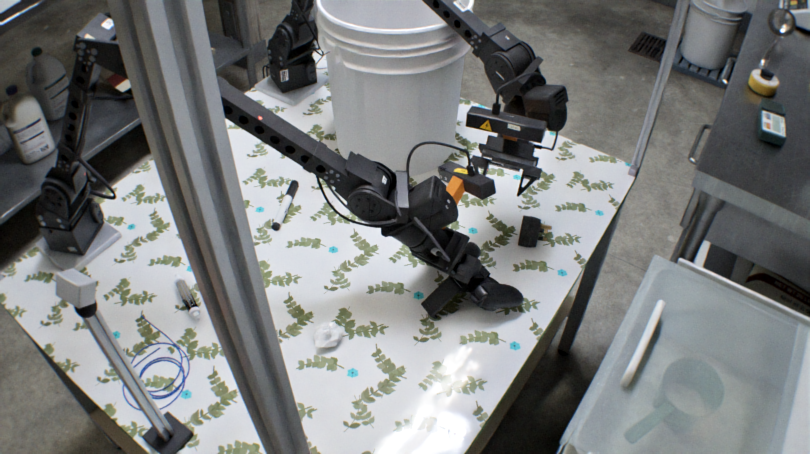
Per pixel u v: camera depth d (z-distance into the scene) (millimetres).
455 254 1007
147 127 185
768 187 1051
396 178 964
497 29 1026
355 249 1171
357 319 1055
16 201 1940
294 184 1275
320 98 1530
